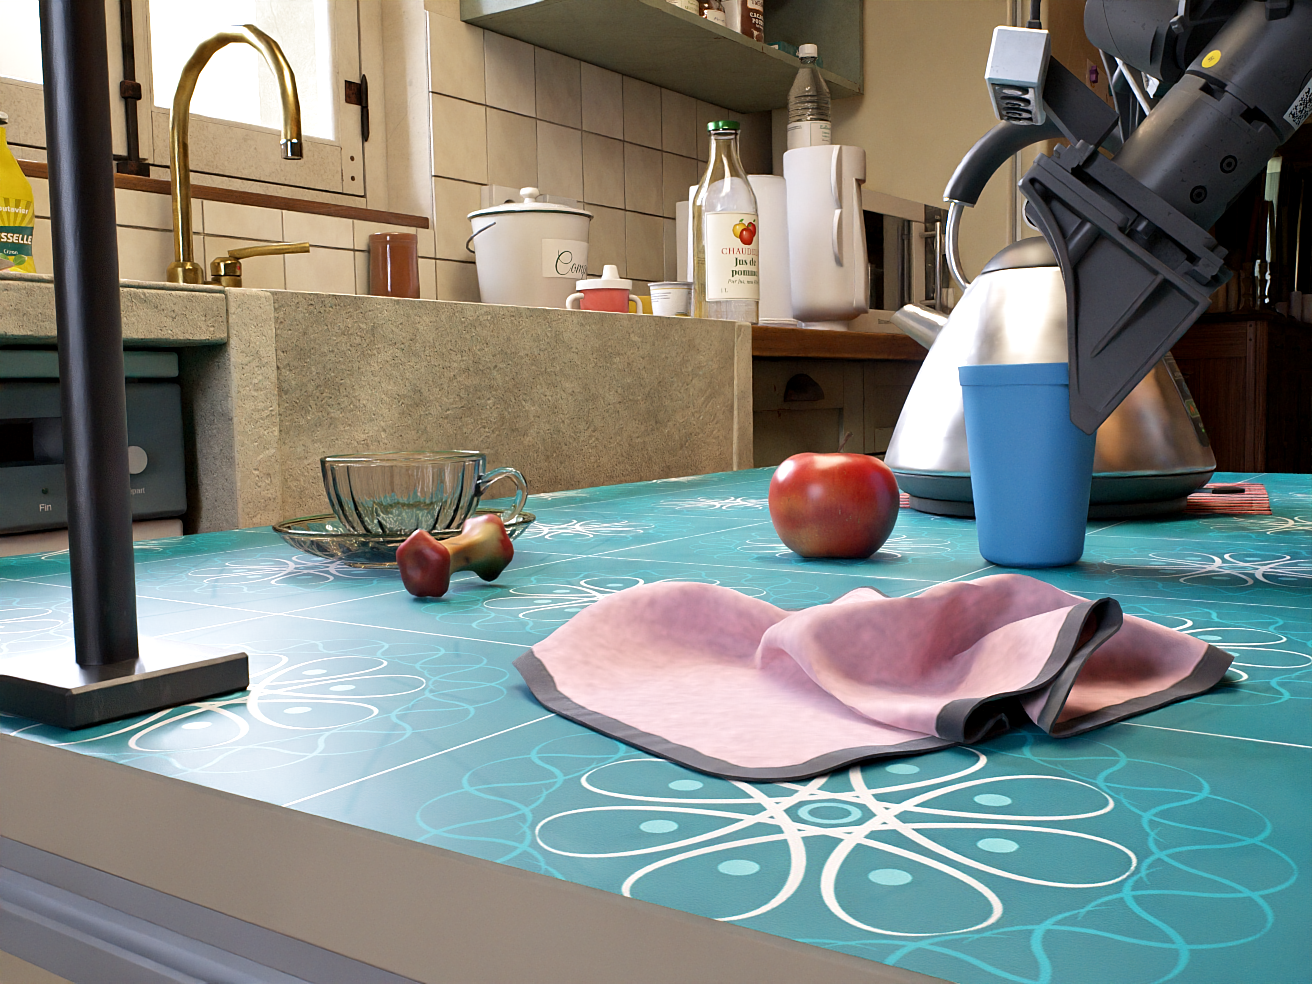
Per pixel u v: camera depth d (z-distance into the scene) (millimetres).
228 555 746
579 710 359
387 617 525
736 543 754
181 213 1589
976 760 308
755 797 284
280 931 288
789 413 1828
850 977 204
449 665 429
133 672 372
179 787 307
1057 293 854
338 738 340
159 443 981
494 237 1918
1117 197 609
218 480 997
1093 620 352
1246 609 504
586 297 1829
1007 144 911
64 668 379
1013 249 892
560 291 1933
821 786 291
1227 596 535
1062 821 264
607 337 1377
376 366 1104
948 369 876
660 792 289
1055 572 613
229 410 984
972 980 195
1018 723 341
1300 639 444
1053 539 619
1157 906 221
